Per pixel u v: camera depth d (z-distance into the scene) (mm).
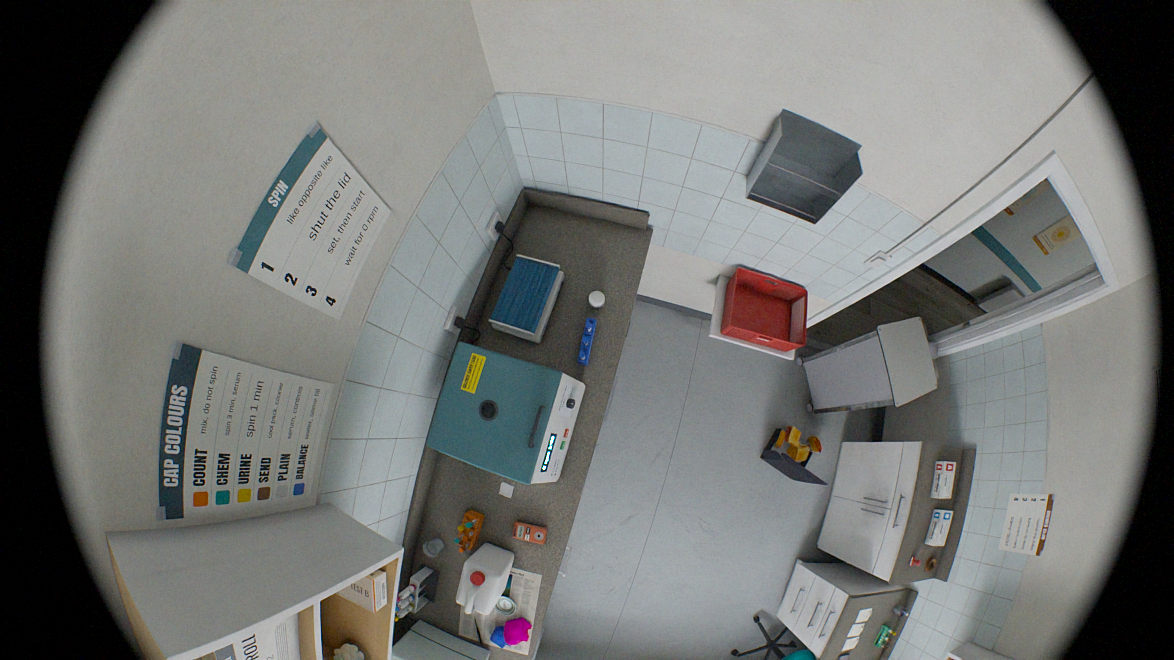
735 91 671
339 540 474
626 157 1049
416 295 856
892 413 1876
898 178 669
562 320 1298
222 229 256
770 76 586
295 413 483
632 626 1720
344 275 561
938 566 936
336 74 337
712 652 1634
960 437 1164
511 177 1213
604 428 2074
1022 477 624
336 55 312
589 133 977
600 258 1364
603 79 752
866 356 1442
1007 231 1306
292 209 380
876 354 1362
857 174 669
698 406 2105
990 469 863
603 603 1772
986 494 831
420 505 1072
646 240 1386
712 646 1650
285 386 451
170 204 152
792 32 446
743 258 1428
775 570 1796
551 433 994
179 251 189
